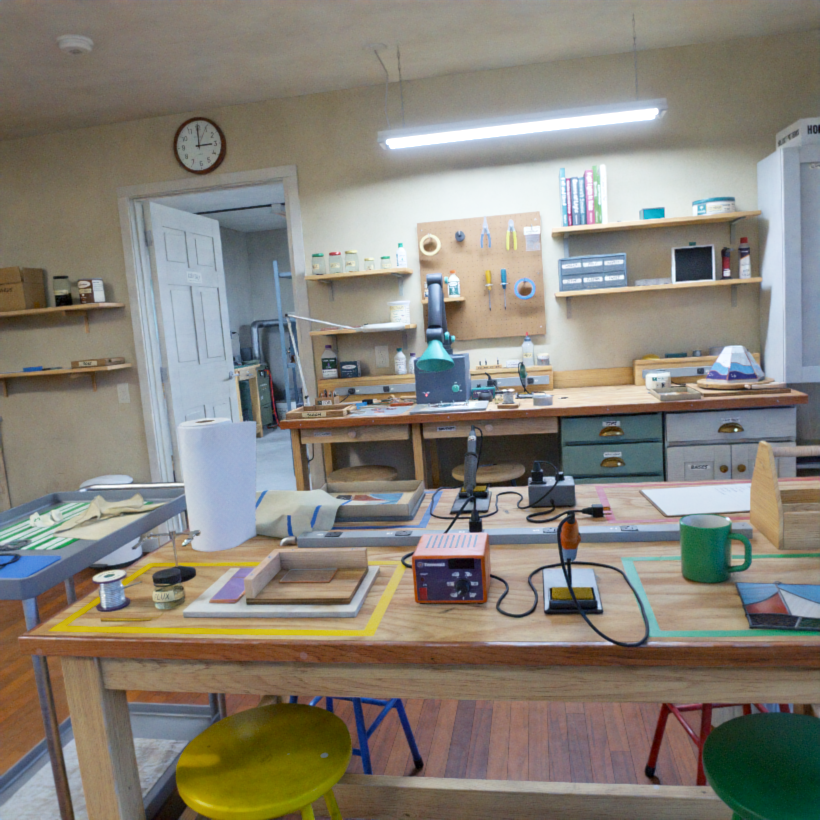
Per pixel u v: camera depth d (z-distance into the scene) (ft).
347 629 3.480
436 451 11.606
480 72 11.032
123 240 12.421
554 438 11.675
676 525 4.468
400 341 11.880
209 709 6.360
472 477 5.557
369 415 9.895
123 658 3.744
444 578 3.659
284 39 9.239
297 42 9.374
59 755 4.195
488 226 11.273
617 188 10.938
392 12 8.670
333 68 10.456
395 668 3.478
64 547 4.898
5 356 13.224
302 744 4.264
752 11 9.332
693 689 3.237
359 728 5.474
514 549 4.469
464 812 4.914
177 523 13.466
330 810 4.644
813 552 3.998
